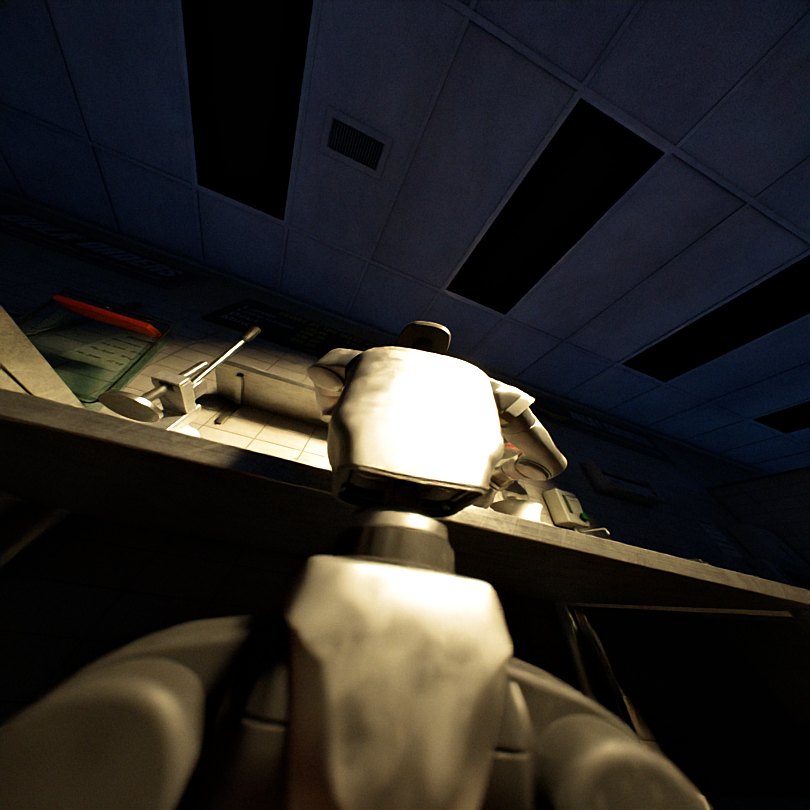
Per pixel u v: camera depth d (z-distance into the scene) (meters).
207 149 1.519
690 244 1.610
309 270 2.012
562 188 1.471
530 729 0.129
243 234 1.866
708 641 1.097
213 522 0.551
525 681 0.149
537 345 2.299
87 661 0.525
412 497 0.232
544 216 1.579
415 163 1.467
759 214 1.466
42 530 0.604
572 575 0.544
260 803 0.096
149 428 0.299
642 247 1.649
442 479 0.214
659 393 2.560
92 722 0.102
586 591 0.694
